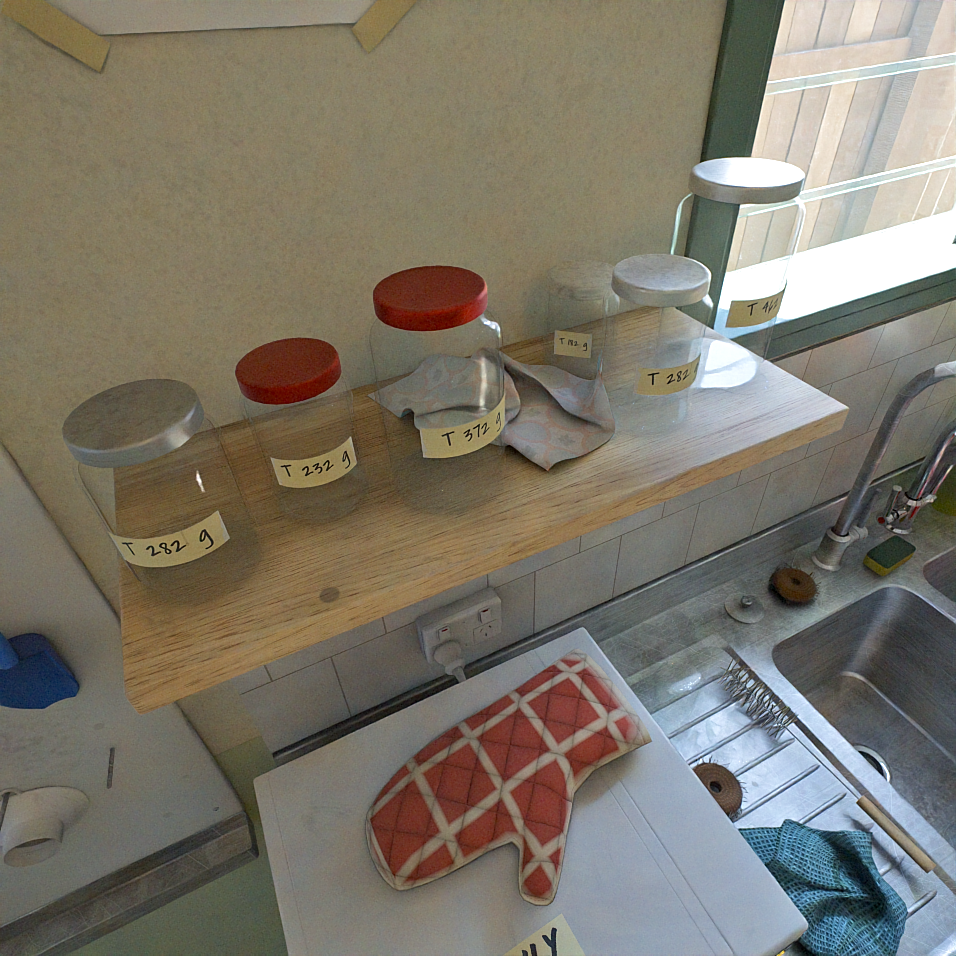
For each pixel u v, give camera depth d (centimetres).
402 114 47.8
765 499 107.4
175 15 38.7
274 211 47.7
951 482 135.9
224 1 39.3
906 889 79.4
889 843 83.4
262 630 38.1
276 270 50.2
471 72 48.3
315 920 53.6
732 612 111.5
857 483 107.2
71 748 67.8
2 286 42.7
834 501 119.1
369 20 43.0
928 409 115.8
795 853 79.0
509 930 52.5
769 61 59.8
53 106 38.7
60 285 44.2
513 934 52.3
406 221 52.7
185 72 40.6
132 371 49.7
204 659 36.7
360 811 60.3
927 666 116.1
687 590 112.1
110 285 45.6
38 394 47.6
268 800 61.5
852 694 127.1
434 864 53.7
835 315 85.5
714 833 57.5
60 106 38.8
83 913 83.4
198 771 79.7
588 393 55.2
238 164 44.9
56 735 65.8
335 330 55.4
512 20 47.5
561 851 54.5
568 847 57.1
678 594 111.4
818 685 128.8
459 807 56.5
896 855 82.3
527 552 44.4
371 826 56.9
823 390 95.8
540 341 64.6
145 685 35.6
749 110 60.3
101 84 39.1
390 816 56.4
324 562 42.2
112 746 70.4
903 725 121.7
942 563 123.5
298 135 45.5
